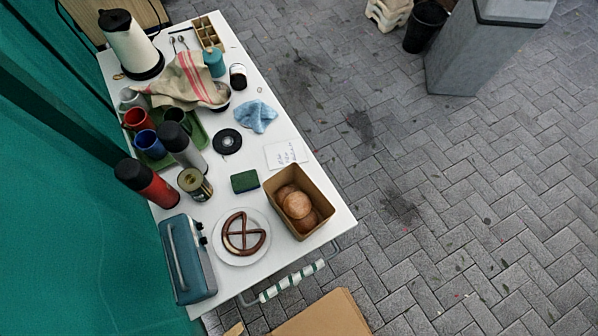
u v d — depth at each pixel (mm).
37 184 670
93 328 669
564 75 2112
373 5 2242
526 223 1651
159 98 962
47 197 681
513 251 1585
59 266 667
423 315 1454
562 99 2019
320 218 892
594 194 1728
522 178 1769
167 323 1027
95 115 1313
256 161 976
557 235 1622
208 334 1420
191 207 908
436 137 1891
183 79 971
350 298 1476
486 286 1511
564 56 2188
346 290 1491
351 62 2164
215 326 1439
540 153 1839
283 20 2355
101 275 805
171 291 1222
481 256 1575
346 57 2185
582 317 1450
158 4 1154
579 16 2373
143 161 965
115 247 891
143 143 945
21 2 1190
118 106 981
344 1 2452
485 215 1671
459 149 1853
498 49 1616
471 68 1767
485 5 1434
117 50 1007
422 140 1880
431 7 2025
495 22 1459
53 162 823
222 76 1132
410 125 1930
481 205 1696
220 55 1062
